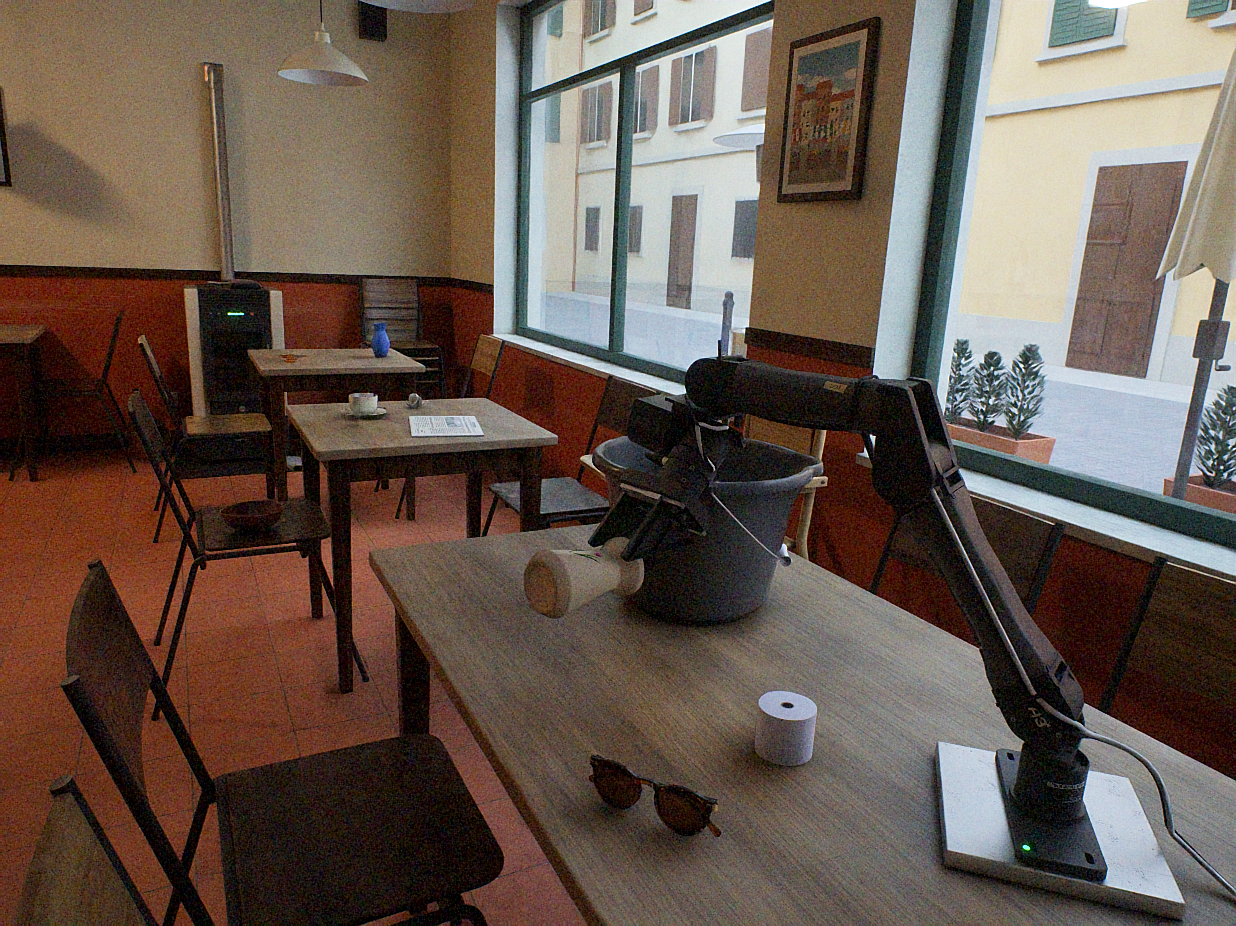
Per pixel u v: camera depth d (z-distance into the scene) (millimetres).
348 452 2299
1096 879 771
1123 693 1787
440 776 1385
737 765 951
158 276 5052
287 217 5307
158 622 2912
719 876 780
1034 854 786
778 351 2730
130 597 3099
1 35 4480
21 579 3210
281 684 2547
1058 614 1909
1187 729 1676
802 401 919
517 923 1690
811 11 2481
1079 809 840
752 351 2853
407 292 5601
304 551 2451
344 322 5610
